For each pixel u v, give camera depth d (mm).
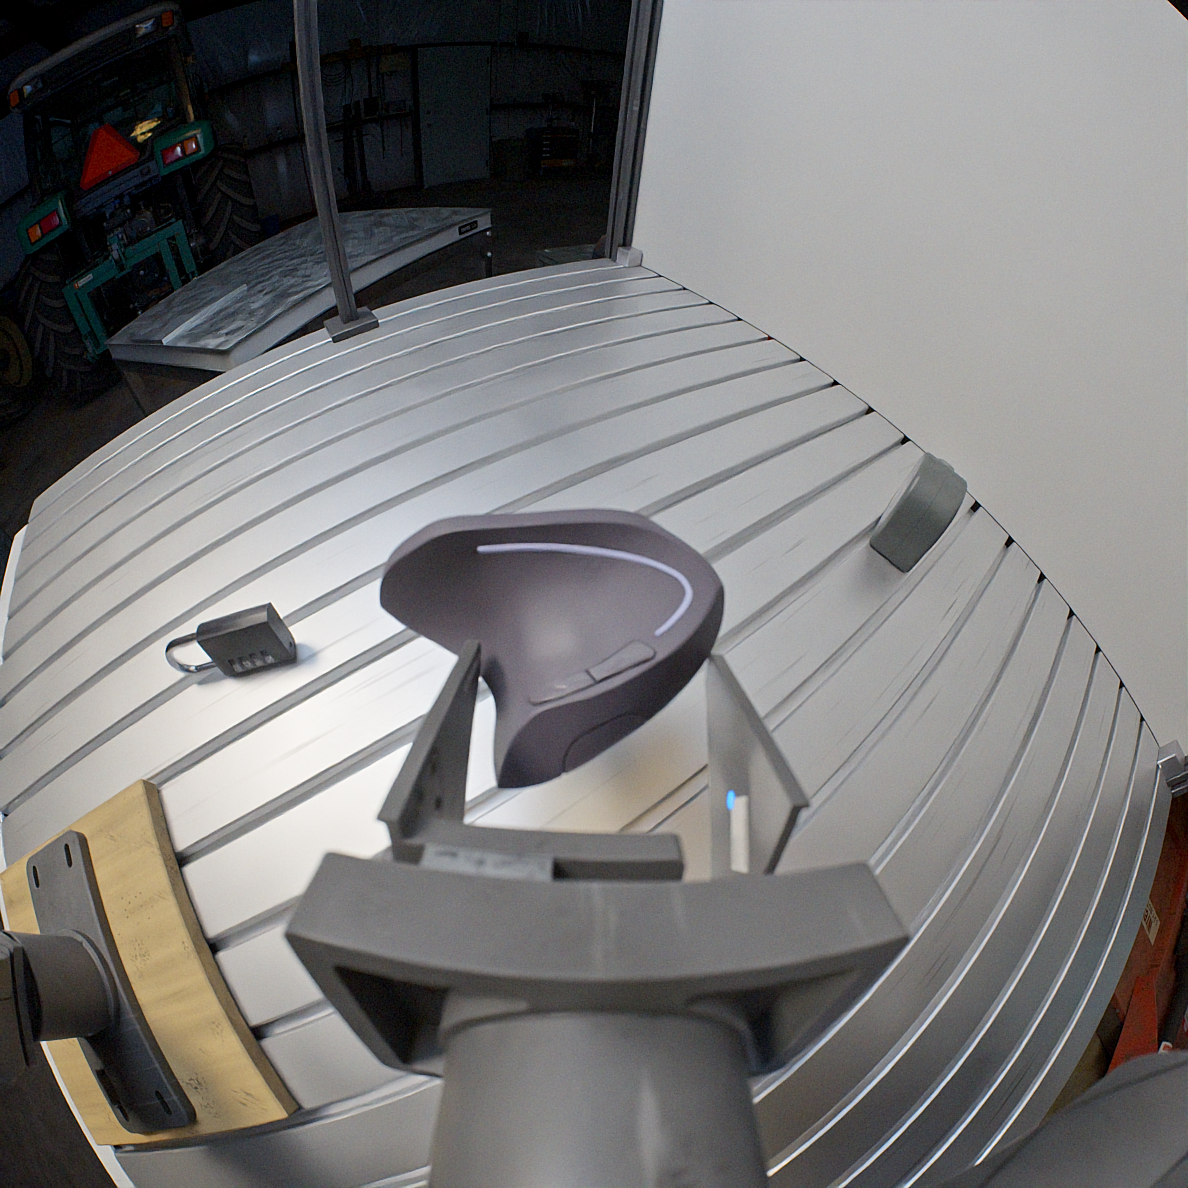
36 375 1872
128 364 717
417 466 342
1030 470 324
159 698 228
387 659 259
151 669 233
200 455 344
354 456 346
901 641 293
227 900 172
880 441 421
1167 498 198
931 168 236
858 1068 146
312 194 3920
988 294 273
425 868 66
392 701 246
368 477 334
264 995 149
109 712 211
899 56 166
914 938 188
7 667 203
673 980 51
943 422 389
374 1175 99
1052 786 234
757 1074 75
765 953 54
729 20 241
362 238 880
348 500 320
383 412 378
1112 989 130
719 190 437
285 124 2888
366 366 424
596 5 3073
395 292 2366
